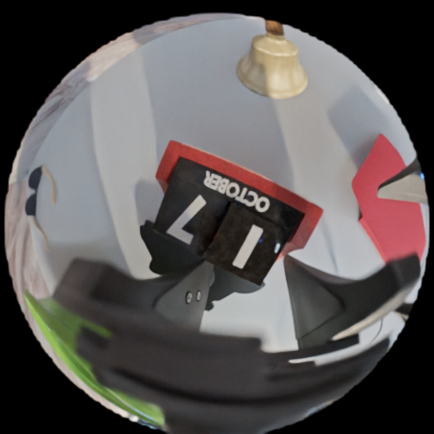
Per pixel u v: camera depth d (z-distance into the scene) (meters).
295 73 0.107
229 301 0.182
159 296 0.062
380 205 0.117
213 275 0.181
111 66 0.161
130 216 0.190
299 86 0.121
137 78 0.158
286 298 0.168
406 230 0.109
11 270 0.149
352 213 0.140
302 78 0.115
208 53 0.136
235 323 0.186
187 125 0.159
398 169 0.102
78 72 0.113
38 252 0.286
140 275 0.202
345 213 0.142
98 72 0.159
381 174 0.112
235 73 0.138
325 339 0.053
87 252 0.221
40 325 0.141
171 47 0.140
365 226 0.135
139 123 0.169
